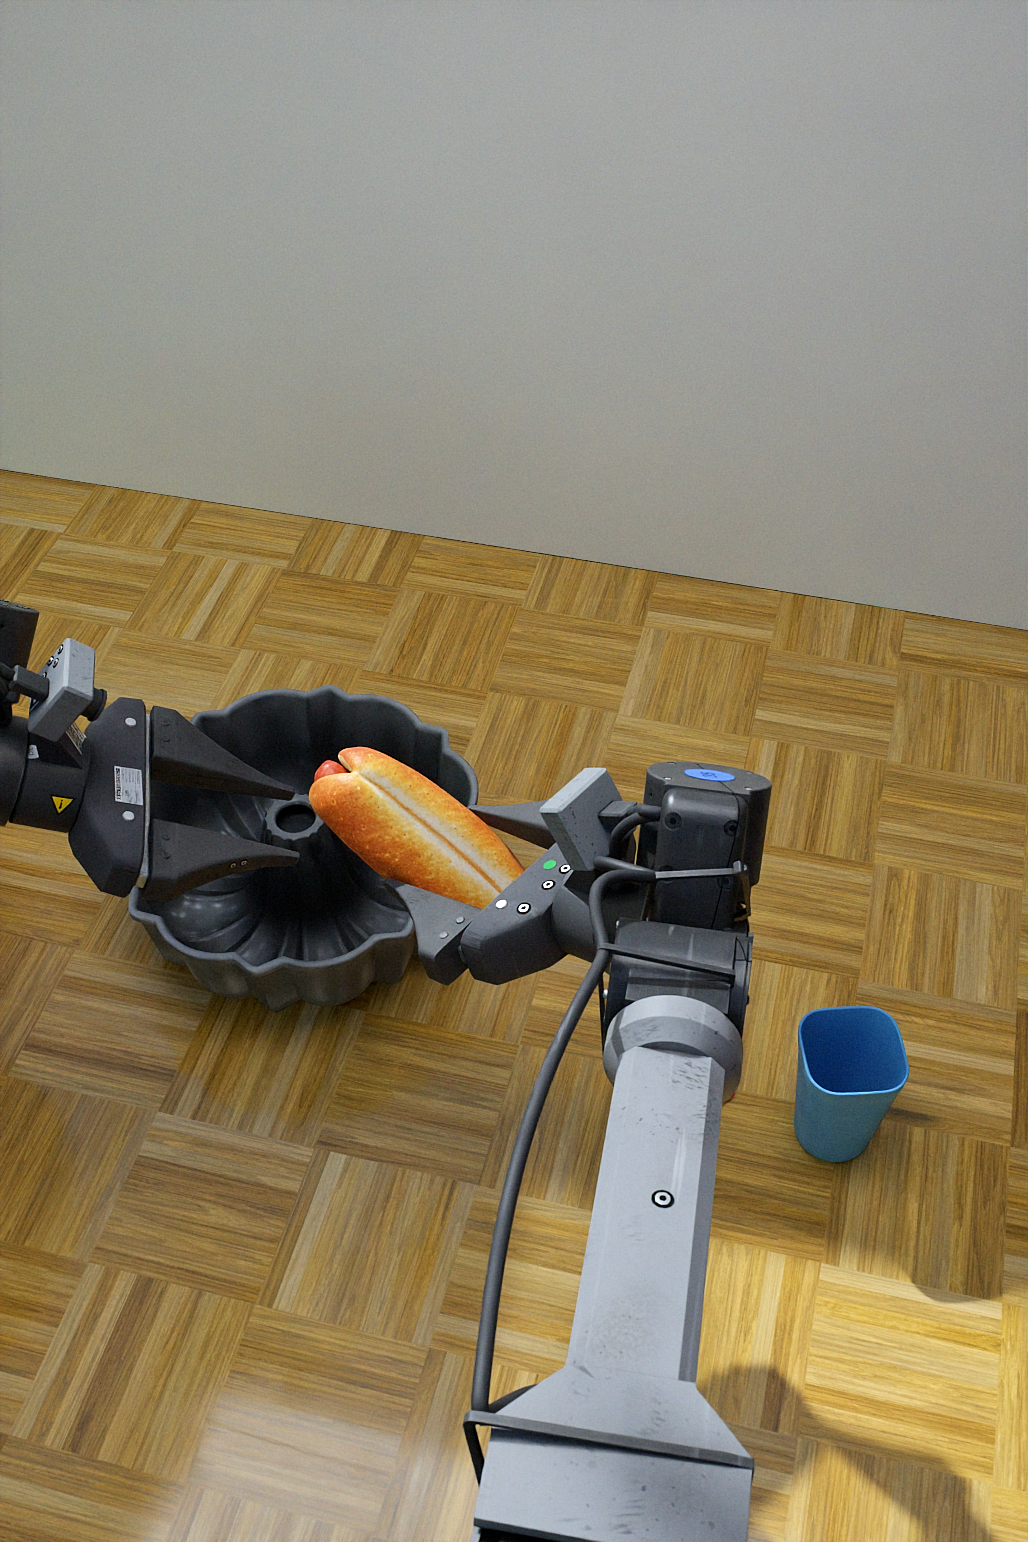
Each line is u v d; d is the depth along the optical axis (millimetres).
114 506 1515
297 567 1451
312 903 1133
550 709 1323
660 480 1370
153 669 1358
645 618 1400
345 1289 975
